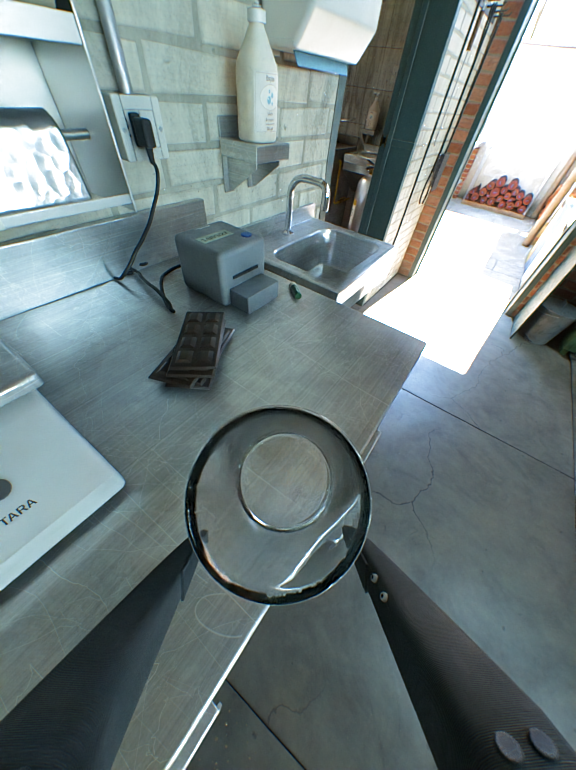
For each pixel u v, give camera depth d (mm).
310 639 871
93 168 405
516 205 4496
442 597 978
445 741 55
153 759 170
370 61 1935
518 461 1390
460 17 1175
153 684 191
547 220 3412
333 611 924
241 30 512
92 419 326
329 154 913
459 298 2491
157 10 406
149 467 294
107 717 56
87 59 293
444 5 1128
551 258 1994
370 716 773
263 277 523
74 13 269
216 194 648
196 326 403
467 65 1521
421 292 2497
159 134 461
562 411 1657
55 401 337
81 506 234
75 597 218
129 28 393
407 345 481
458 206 4743
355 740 741
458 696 56
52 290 459
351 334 486
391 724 766
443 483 1272
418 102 1348
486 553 1088
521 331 2172
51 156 328
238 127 564
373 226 1818
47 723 50
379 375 423
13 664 191
